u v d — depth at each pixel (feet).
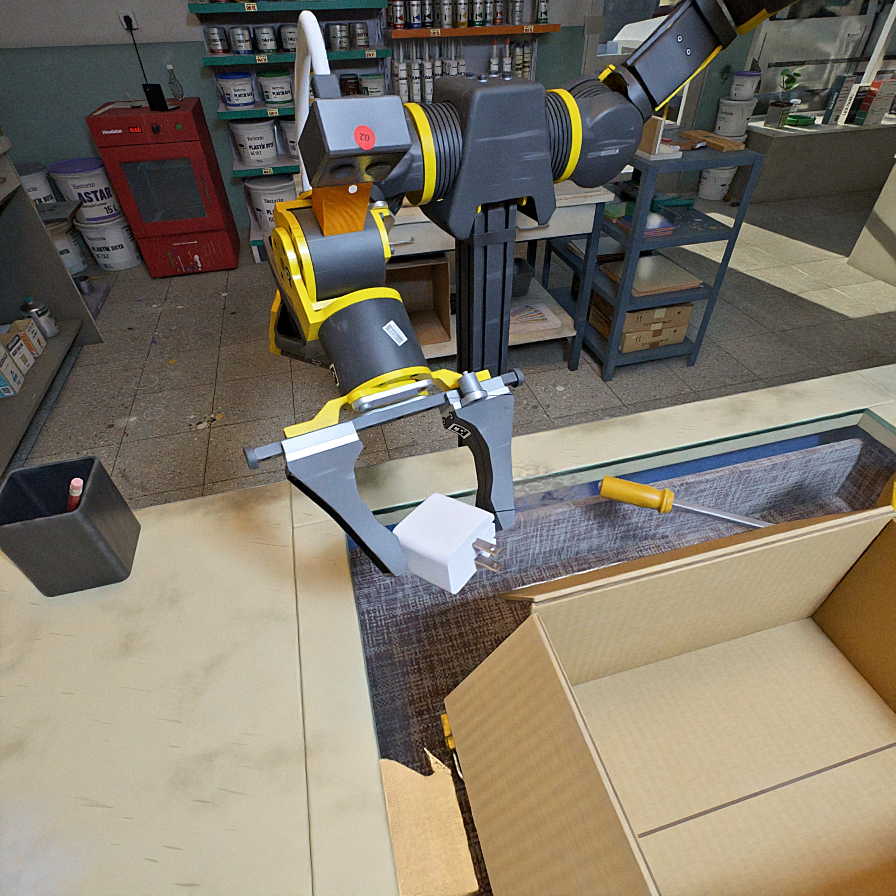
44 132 9.930
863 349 8.127
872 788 1.117
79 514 1.368
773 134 12.292
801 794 1.111
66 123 9.931
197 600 1.512
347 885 1.028
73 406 7.344
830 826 1.068
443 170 1.919
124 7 9.148
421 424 6.922
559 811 0.820
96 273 10.779
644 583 1.039
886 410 2.119
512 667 0.984
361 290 0.980
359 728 1.245
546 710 0.894
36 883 1.038
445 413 1.093
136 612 1.487
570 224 6.311
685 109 12.782
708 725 1.216
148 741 1.231
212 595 1.524
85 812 1.127
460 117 1.880
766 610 1.303
